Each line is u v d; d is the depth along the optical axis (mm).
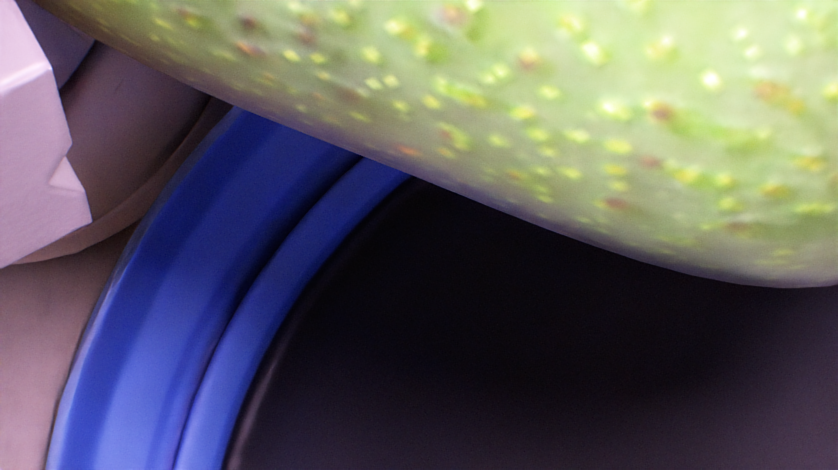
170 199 355
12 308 402
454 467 352
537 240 360
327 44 106
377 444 360
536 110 105
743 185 107
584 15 101
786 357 336
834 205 109
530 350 353
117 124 360
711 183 107
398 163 115
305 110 112
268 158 365
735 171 106
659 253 114
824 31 102
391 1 102
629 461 340
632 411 342
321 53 106
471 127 107
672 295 347
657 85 103
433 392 358
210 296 368
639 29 101
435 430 356
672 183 107
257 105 115
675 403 340
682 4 101
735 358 339
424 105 107
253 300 368
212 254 366
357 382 366
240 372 369
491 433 351
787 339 337
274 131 364
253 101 114
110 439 360
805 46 102
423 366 361
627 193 109
